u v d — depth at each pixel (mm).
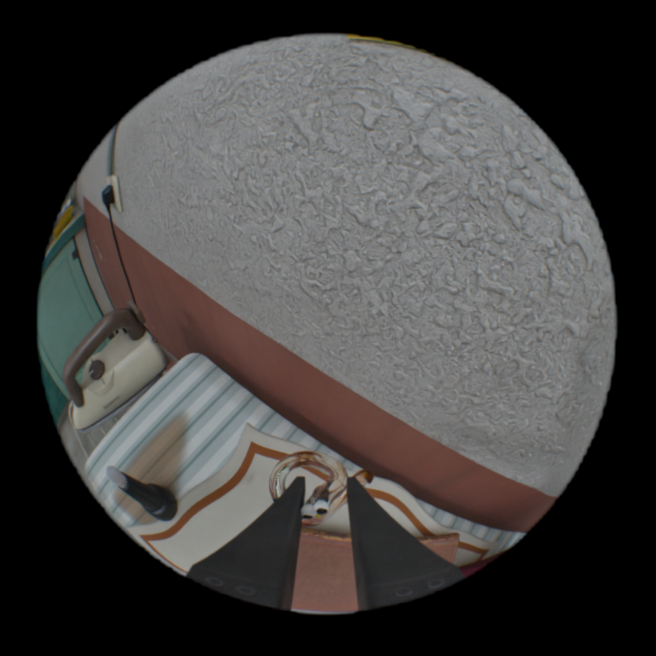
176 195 278
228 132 185
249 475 338
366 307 224
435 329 197
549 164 83
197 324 466
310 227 206
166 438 349
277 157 180
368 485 347
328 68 114
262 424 390
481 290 158
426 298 186
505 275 142
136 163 290
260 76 135
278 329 318
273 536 65
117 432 331
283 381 394
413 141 126
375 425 327
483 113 90
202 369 433
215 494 311
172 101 183
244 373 467
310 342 297
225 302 354
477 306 166
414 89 102
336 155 157
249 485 329
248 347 393
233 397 411
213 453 350
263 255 256
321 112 141
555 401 160
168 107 191
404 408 275
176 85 162
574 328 125
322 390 345
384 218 168
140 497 221
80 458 840
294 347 321
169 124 209
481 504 314
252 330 354
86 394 315
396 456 349
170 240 350
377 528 70
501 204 120
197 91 164
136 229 411
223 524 285
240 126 176
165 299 505
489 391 198
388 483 349
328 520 310
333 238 201
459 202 134
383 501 332
